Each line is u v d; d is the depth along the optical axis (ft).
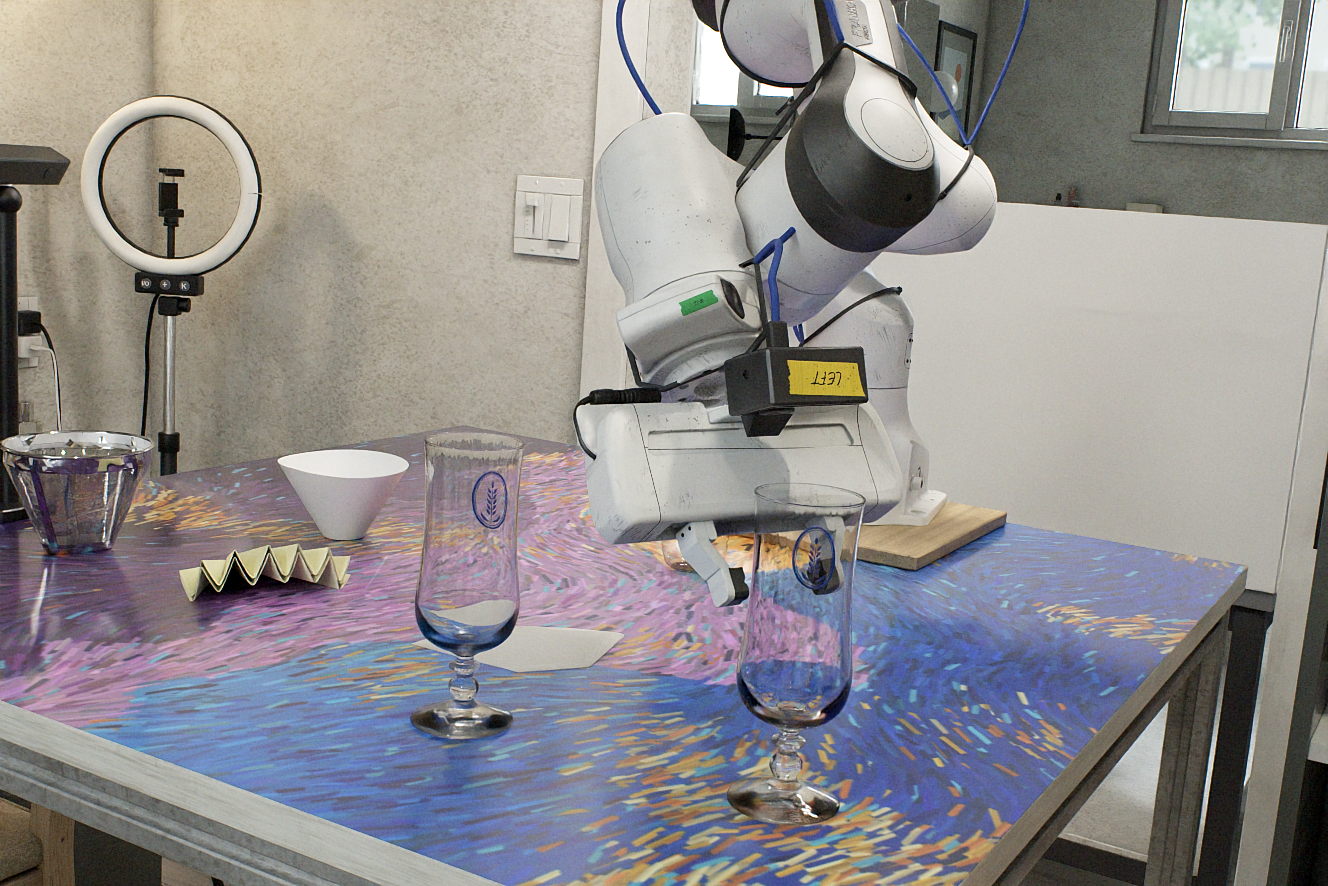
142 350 8.542
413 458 5.810
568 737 3.044
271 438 8.189
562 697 3.274
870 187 2.859
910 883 2.502
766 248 2.852
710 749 3.033
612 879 2.442
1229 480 7.391
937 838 2.686
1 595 3.718
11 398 4.445
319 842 2.603
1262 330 7.228
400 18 7.386
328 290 7.845
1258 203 18.633
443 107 7.317
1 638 3.401
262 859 2.777
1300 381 7.167
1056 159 19.841
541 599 4.014
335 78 7.646
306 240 7.882
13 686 3.110
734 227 2.994
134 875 7.171
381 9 7.440
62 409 8.128
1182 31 19.026
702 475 2.748
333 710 3.102
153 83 8.323
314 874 2.666
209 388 8.389
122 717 2.984
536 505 5.142
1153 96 19.173
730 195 3.045
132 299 8.426
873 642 3.838
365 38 7.514
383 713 3.104
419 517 4.848
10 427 4.458
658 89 6.833
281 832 2.649
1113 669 3.753
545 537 4.700
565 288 7.079
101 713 2.997
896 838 2.674
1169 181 19.143
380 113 7.523
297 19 7.728
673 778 2.872
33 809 5.528
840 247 2.971
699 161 3.011
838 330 4.922
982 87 20.231
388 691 3.235
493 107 7.165
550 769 2.874
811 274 3.057
